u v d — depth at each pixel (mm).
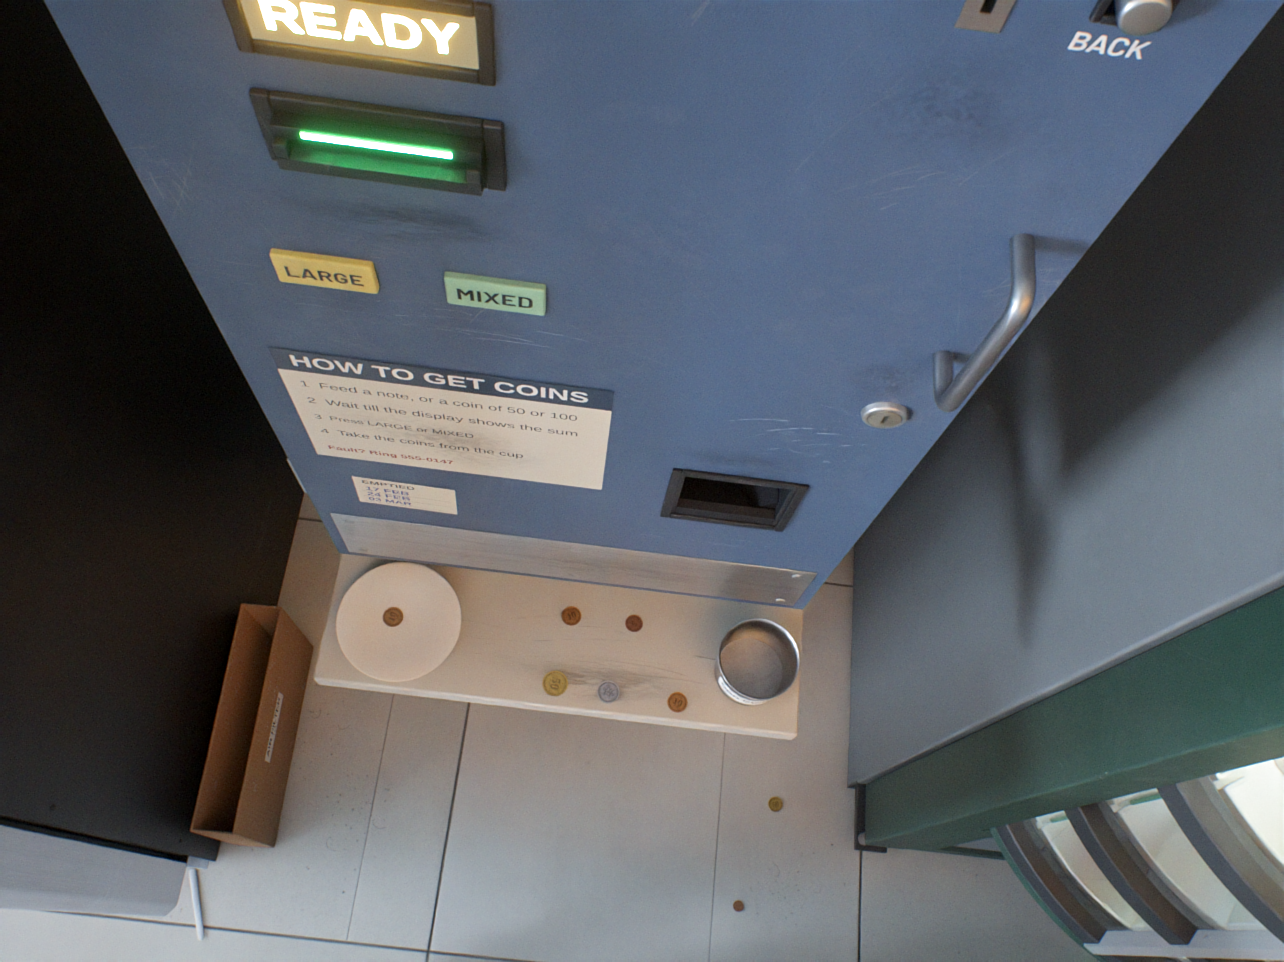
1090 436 1033
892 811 1515
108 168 1051
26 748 1033
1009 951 1711
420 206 487
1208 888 1115
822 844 1749
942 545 1430
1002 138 411
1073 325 1103
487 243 508
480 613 1029
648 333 568
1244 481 777
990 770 1184
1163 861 1121
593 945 1665
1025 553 1153
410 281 545
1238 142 840
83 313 1038
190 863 1631
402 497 822
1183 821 961
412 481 792
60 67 944
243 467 1556
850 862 1742
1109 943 1234
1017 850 1297
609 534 852
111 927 1620
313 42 400
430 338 596
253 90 425
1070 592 1034
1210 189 872
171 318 1243
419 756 1750
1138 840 1118
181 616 1388
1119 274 1015
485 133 432
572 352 594
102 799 1219
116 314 1106
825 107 406
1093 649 973
